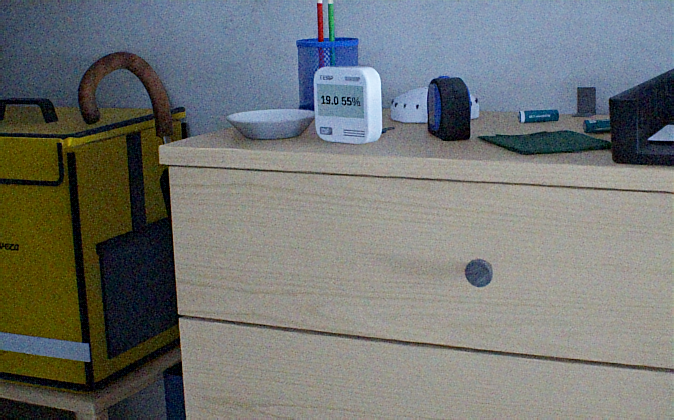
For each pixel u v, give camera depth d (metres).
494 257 1.296
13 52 1.990
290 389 1.429
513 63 1.648
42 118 1.761
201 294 1.456
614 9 1.579
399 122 1.572
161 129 1.699
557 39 1.617
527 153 1.300
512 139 1.385
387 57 1.720
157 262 1.753
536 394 1.304
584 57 1.607
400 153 1.335
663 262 1.223
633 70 1.583
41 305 1.628
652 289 1.233
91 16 1.913
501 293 1.300
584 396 1.282
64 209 1.585
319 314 1.394
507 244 1.288
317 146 1.397
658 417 1.253
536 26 1.626
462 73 1.679
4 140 1.592
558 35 1.616
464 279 1.314
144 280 1.723
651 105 1.391
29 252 1.619
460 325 1.326
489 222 1.291
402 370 1.364
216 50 1.830
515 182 1.267
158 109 1.695
